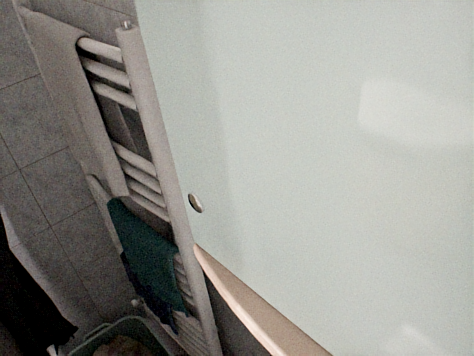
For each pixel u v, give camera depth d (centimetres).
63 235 147.5
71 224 147.7
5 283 97.6
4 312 107.1
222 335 129.8
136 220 104.0
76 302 165.5
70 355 159.6
